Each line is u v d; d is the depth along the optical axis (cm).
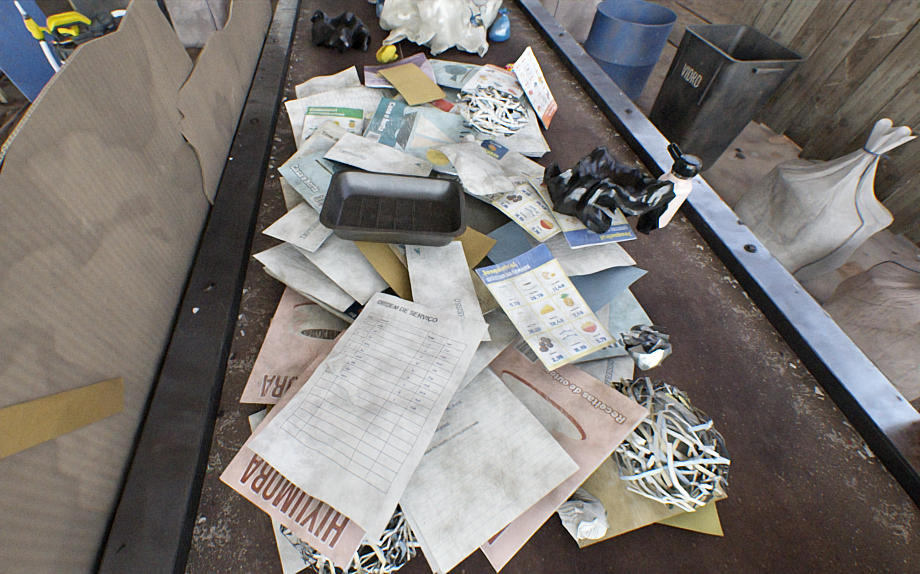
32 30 186.3
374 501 42.8
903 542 54.1
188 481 53.2
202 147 86.9
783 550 53.1
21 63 206.0
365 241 69.9
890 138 147.6
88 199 52.3
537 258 70.6
